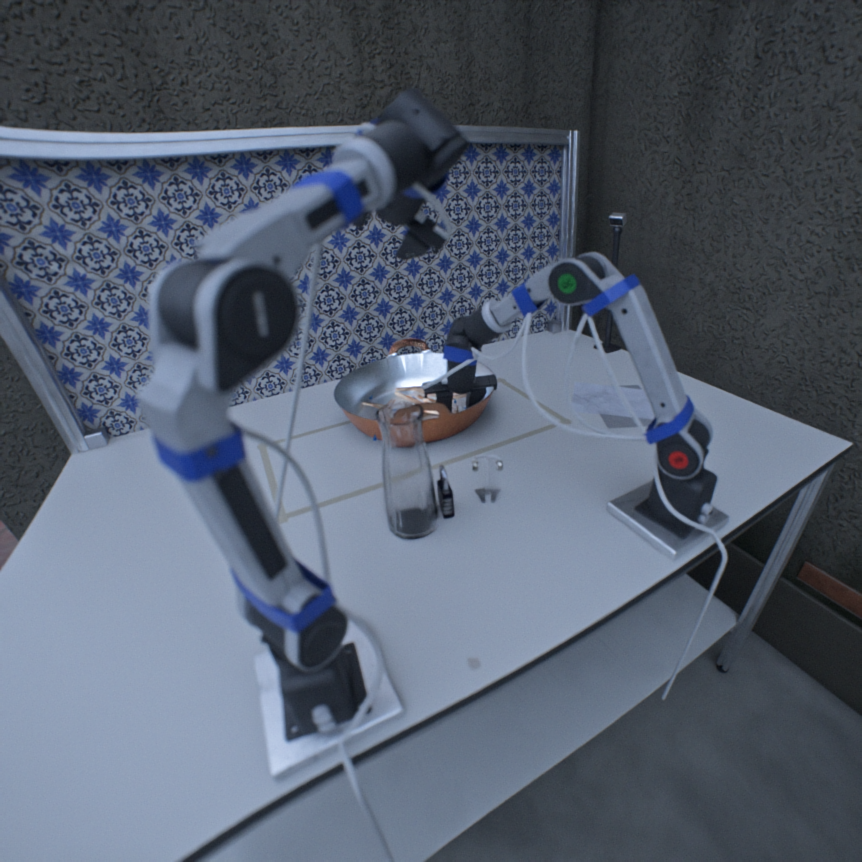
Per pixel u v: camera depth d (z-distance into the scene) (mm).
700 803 947
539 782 1003
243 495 284
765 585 1029
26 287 797
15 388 950
